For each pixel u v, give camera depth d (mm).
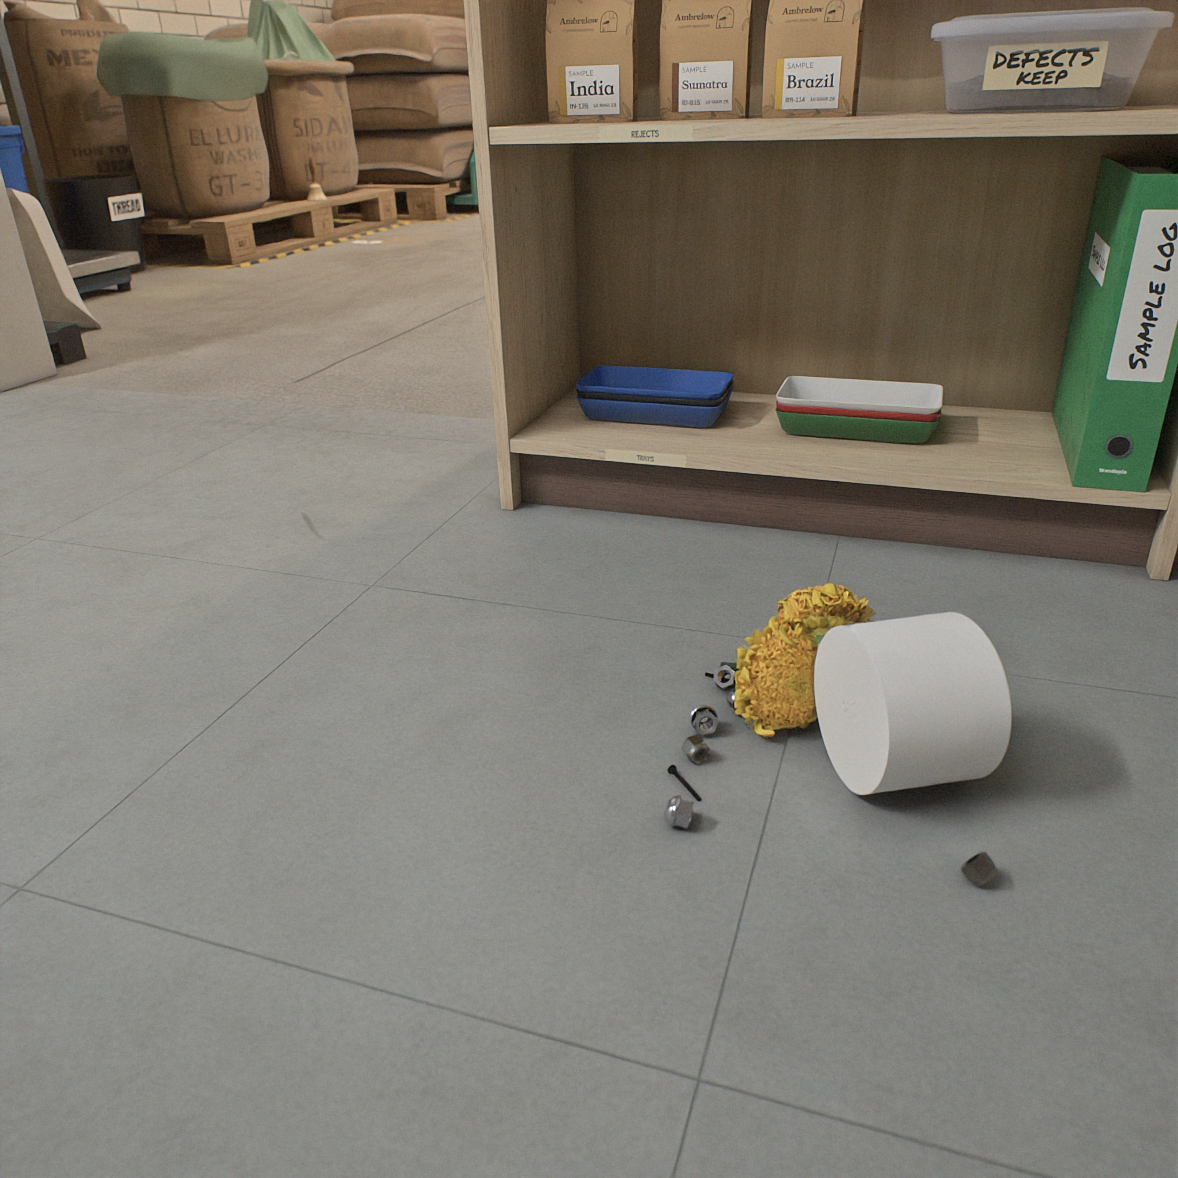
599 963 624
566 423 1320
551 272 1336
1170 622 993
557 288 1365
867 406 1187
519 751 828
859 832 727
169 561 1194
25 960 640
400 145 4427
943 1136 516
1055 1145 510
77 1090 554
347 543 1228
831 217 1287
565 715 874
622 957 628
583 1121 529
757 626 1009
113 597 1111
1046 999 590
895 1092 539
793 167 1276
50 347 2196
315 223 3799
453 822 750
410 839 734
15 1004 609
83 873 711
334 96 3952
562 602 1069
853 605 889
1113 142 1152
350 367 2036
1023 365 1291
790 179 1283
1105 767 787
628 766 806
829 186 1272
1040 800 753
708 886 682
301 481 1433
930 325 1306
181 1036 584
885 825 733
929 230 1256
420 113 4309
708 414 1260
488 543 1215
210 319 2533
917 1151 509
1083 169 1173
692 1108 534
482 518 1288
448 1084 551
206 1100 546
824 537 1203
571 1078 552
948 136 957
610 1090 545
